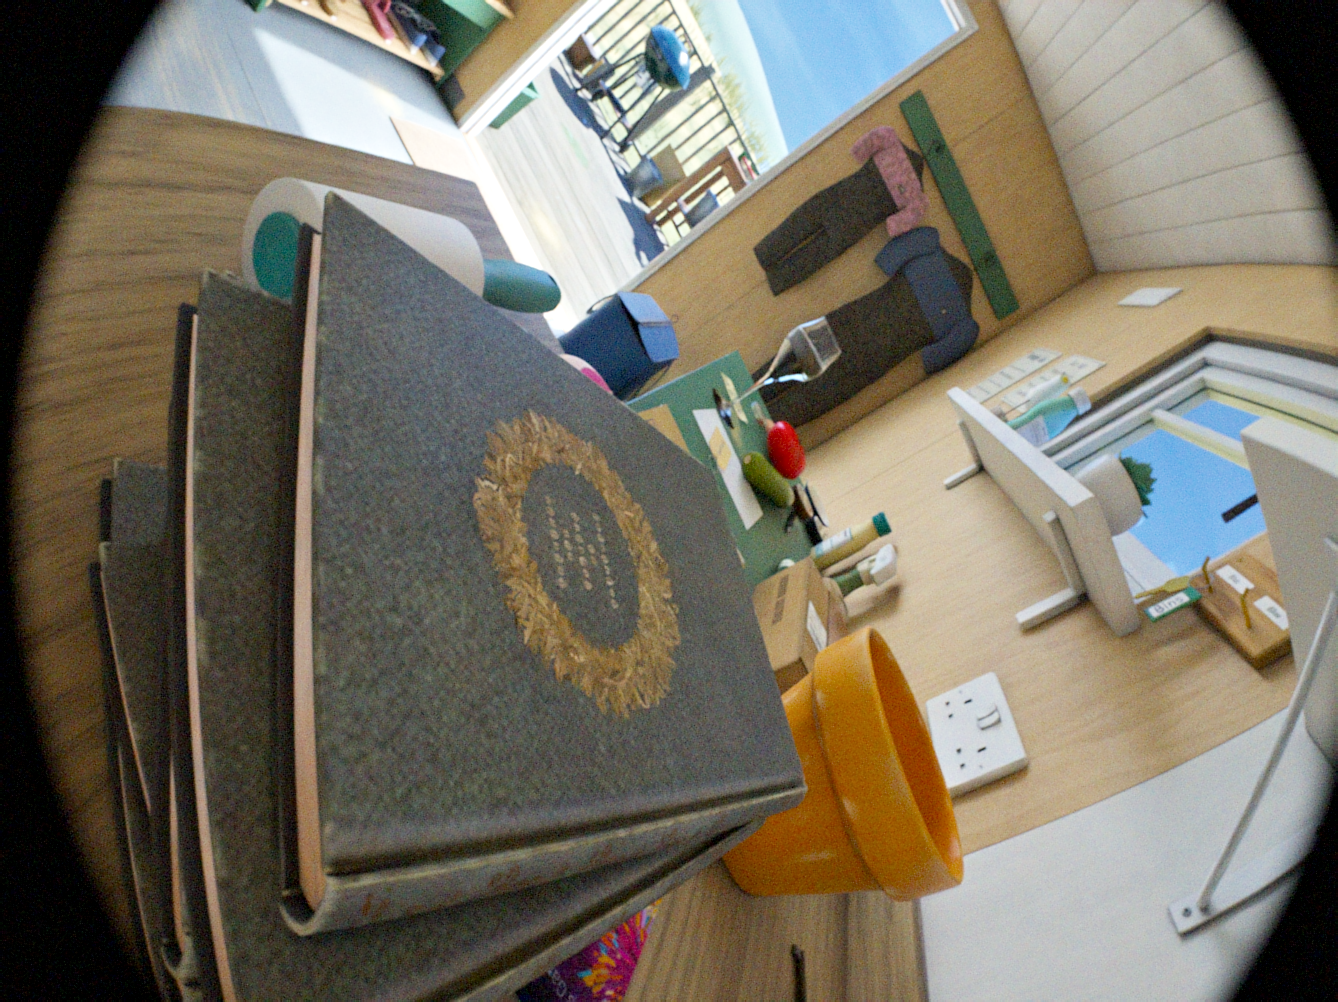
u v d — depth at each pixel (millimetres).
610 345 1714
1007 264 2206
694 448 844
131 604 127
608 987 245
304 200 208
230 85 1429
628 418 223
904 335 2288
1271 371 863
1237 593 510
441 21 2437
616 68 4645
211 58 1389
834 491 1760
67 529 139
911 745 422
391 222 242
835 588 943
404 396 125
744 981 332
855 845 314
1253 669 450
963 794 555
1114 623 590
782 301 2442
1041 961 379
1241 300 1086
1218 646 496
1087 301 1861
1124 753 476
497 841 101
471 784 100
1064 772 502
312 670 86
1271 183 1019
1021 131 2080
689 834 155
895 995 405
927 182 2205
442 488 124
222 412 103
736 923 350
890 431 1982
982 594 830
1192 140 1249
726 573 246
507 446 150
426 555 112
